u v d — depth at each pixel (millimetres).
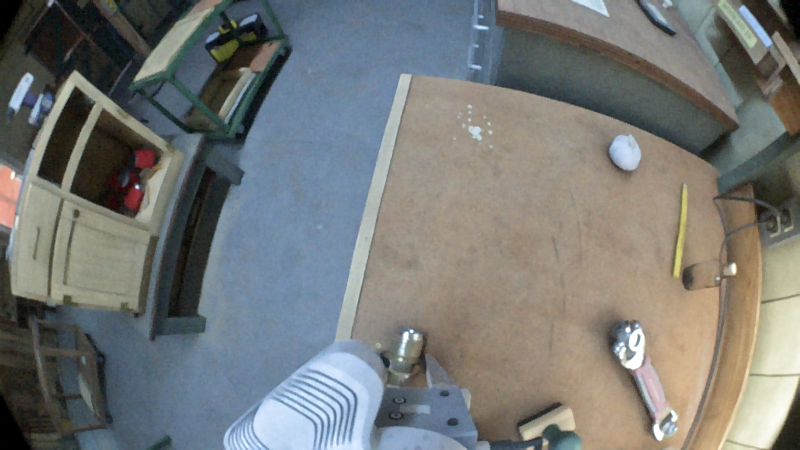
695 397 184
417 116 352
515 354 262
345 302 296
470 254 298
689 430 162
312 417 75
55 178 488
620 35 259
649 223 281
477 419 245
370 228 316
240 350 1142
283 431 74
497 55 408
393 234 312
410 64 1511
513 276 286
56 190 353
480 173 322
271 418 75
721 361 183
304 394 76
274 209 1328
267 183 1375
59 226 370
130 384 1089
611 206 294
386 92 1461
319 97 1502
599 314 261
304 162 1384
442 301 287
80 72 1474
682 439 161
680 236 262
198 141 1003
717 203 258
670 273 257
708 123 270
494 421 242
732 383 128
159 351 1159
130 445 903
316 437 75
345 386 77
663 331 237
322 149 1395
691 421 168
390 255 306
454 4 1681
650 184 295
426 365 237
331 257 1234
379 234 314
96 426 702
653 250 270
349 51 1598
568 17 270
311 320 1162
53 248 348
